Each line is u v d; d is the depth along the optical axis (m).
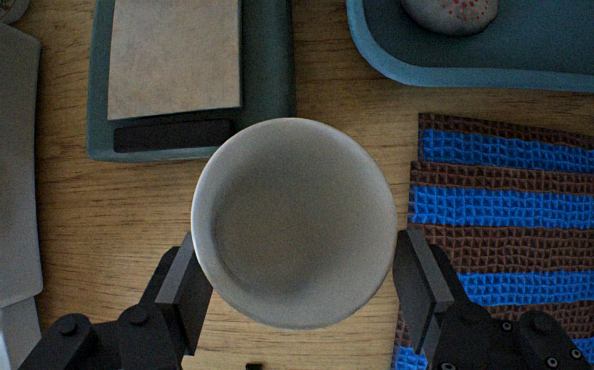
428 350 0.086
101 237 0.222
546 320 0.069
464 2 0.170
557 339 0.064
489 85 0.160
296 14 0.206
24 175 0.205
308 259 0.150
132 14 0.159
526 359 0.066
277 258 0.152
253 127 0.109
